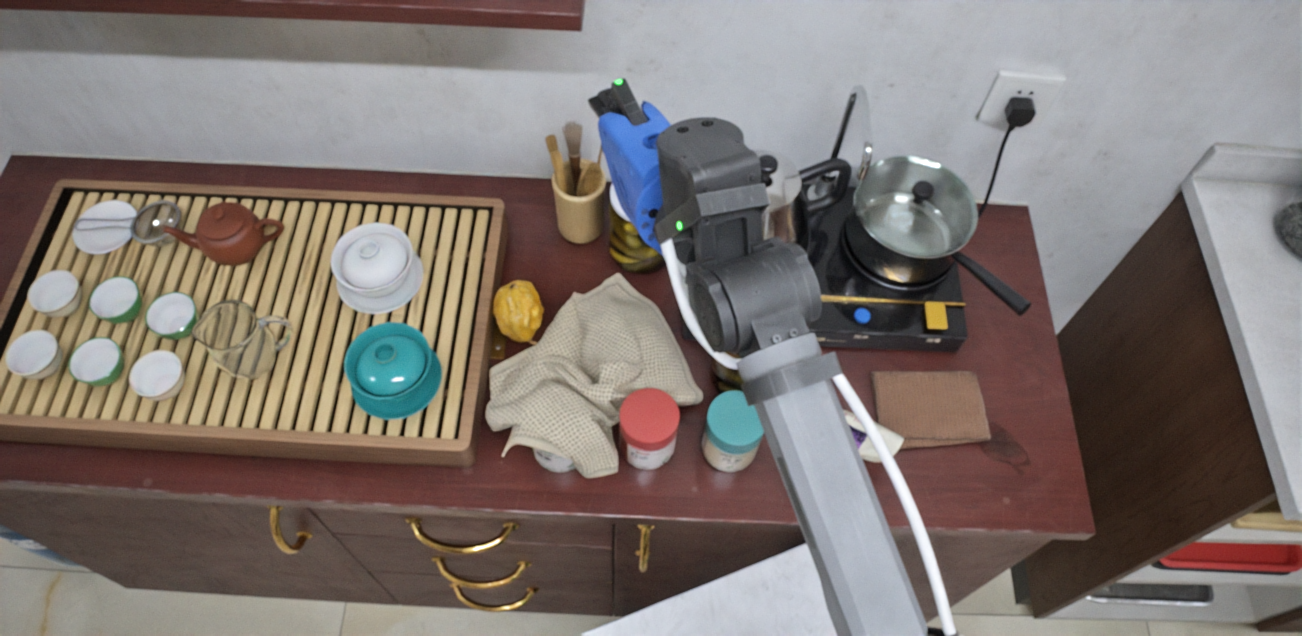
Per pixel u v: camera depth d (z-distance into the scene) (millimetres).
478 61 1123
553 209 1287
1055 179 1285
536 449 1056
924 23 1047
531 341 1166
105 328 1098
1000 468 1123
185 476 1066
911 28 1055
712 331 595
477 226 1201
